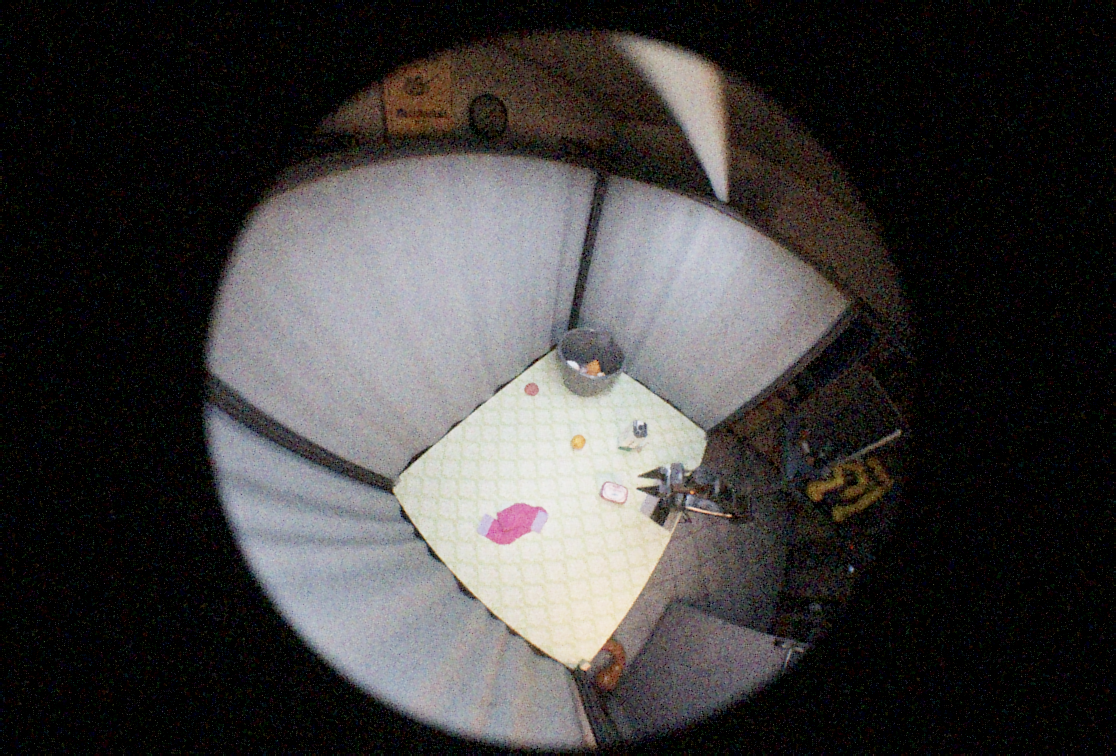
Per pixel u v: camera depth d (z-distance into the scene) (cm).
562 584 58.4
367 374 42.3
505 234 52.4
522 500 75.7
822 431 109.5
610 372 108.3
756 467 183.4
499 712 13.3
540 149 34.9
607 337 106.4
